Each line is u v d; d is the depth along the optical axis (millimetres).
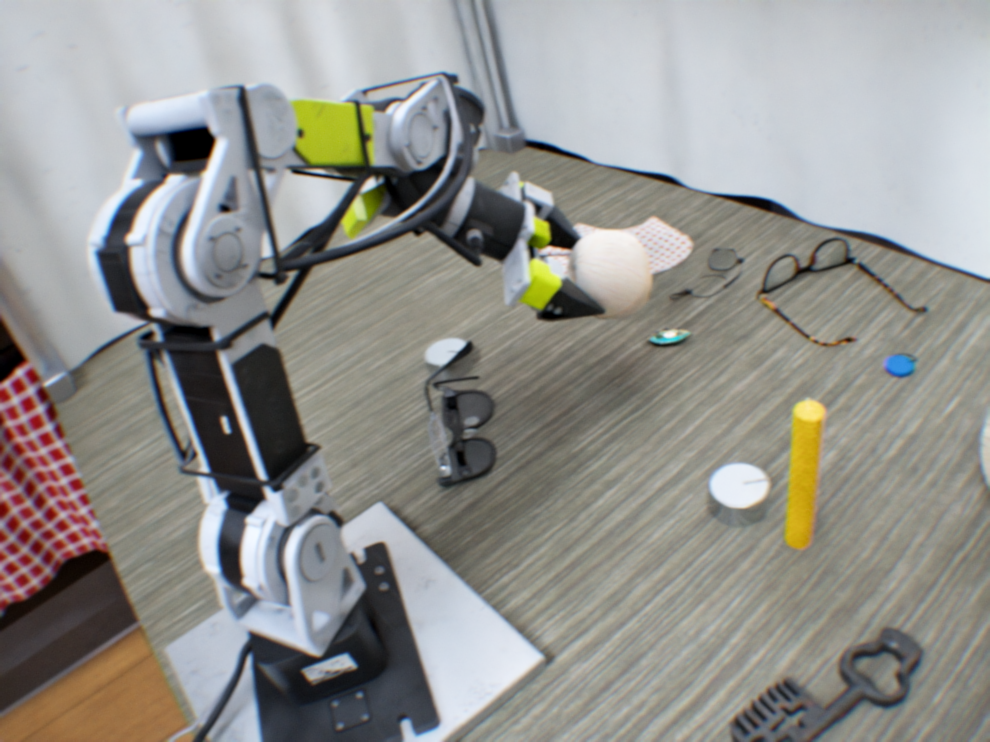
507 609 573
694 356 767
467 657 529
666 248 932
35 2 832
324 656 487
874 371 690
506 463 703
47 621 1373
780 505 593
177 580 666
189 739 1333
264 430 422
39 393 1114
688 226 982
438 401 798
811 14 768
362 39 1152
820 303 791
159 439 853
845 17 741
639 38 1007
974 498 547
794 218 1176
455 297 960
